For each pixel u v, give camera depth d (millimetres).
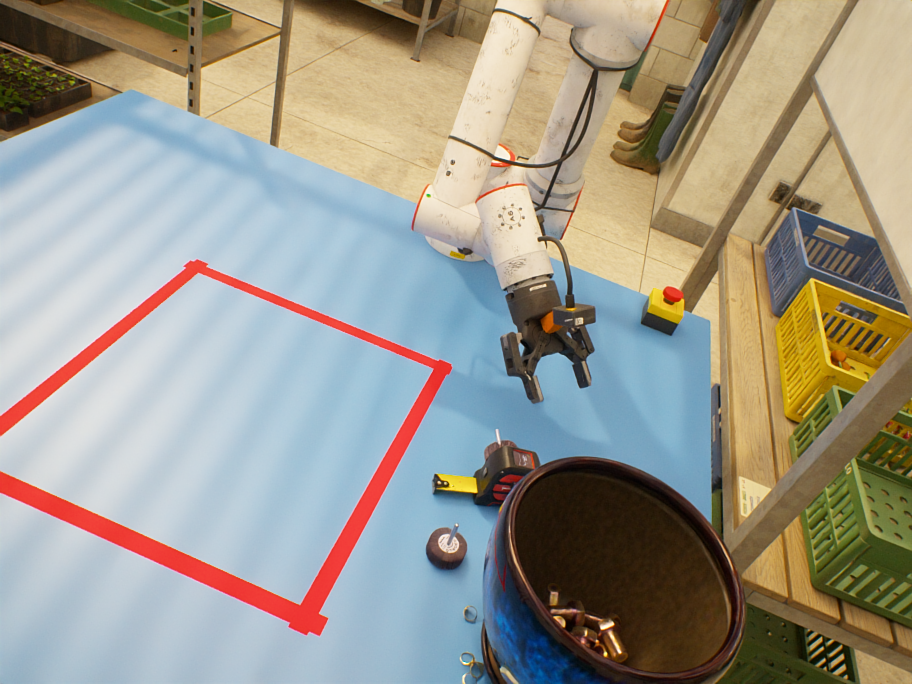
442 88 4250
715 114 3175
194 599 766
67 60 3130
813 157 3158
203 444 922
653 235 3493
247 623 762
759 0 3076
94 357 984
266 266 1246
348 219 1438
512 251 974
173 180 1372
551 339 992
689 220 3472
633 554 825
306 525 872
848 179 3100
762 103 3097
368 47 4443
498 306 1346
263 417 984
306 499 901
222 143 1533
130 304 1082
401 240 1432
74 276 1096
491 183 1340
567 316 919
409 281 1330
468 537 924
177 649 723
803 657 1614
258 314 1144
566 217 1338
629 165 4094
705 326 1498
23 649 686
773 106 3092
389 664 770
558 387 1210
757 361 1751
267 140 3158
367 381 1094
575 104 1155
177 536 816
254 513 865
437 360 1177
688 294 2423
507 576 642
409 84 4152
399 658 778
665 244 3452
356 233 1406
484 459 1036
